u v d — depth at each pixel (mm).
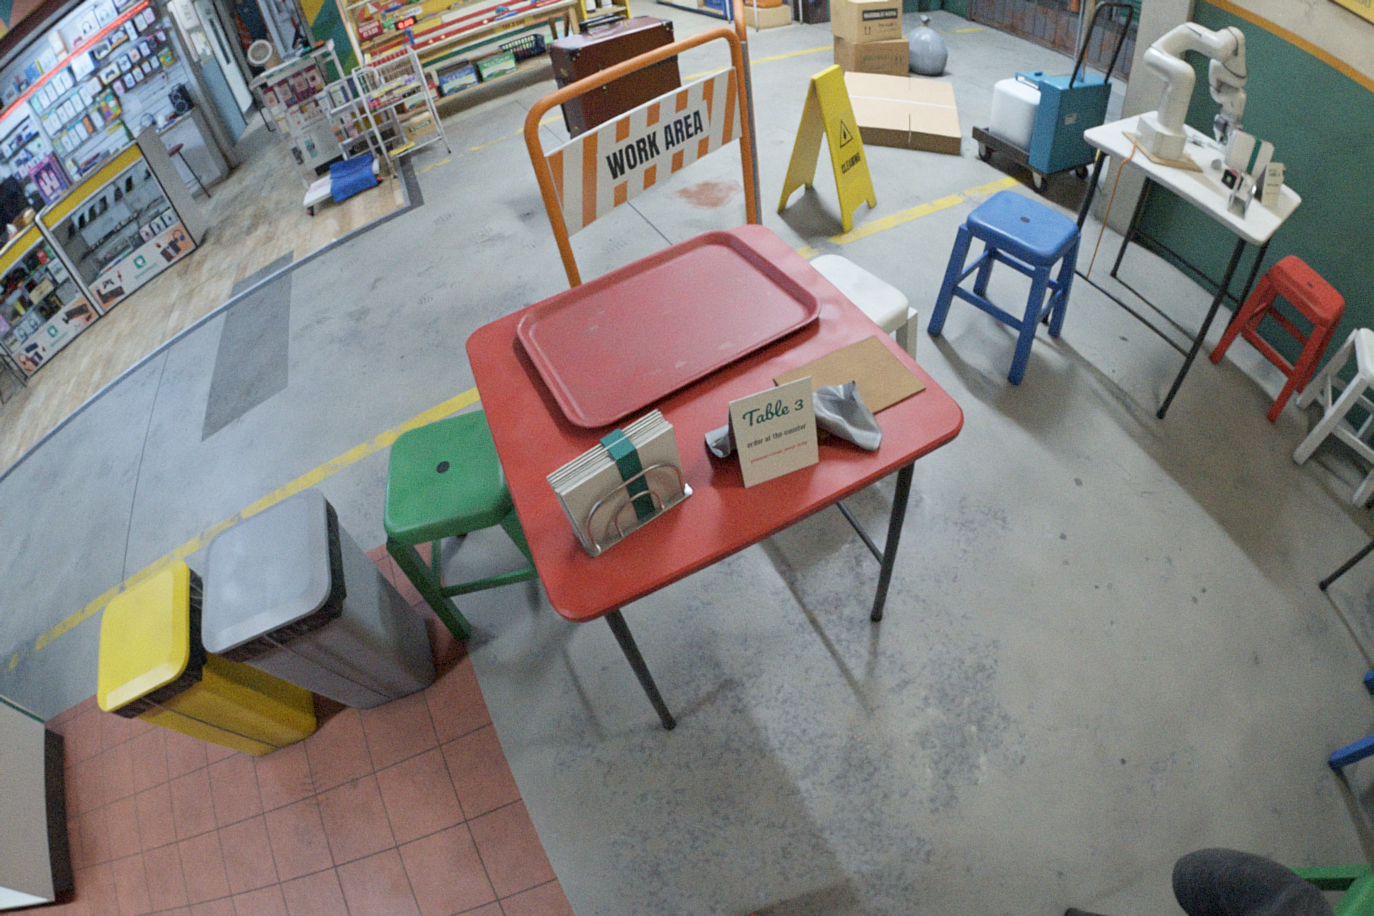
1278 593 1144
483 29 3477
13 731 1039
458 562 1597
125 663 877
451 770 1243
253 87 2570
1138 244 2109
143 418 2315
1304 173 1222
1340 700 901
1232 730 981
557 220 1306
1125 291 1932
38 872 816
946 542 1447
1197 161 1223
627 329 974
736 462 791
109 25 2885
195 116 4042
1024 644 1251
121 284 3299
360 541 1680
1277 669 1026
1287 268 1300
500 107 3882
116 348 2903
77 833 1057
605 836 1128
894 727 1195
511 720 1312
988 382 1742
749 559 1500
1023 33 4032
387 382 2108
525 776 1225
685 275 1044
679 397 873
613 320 993
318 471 1883
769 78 3536
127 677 857
